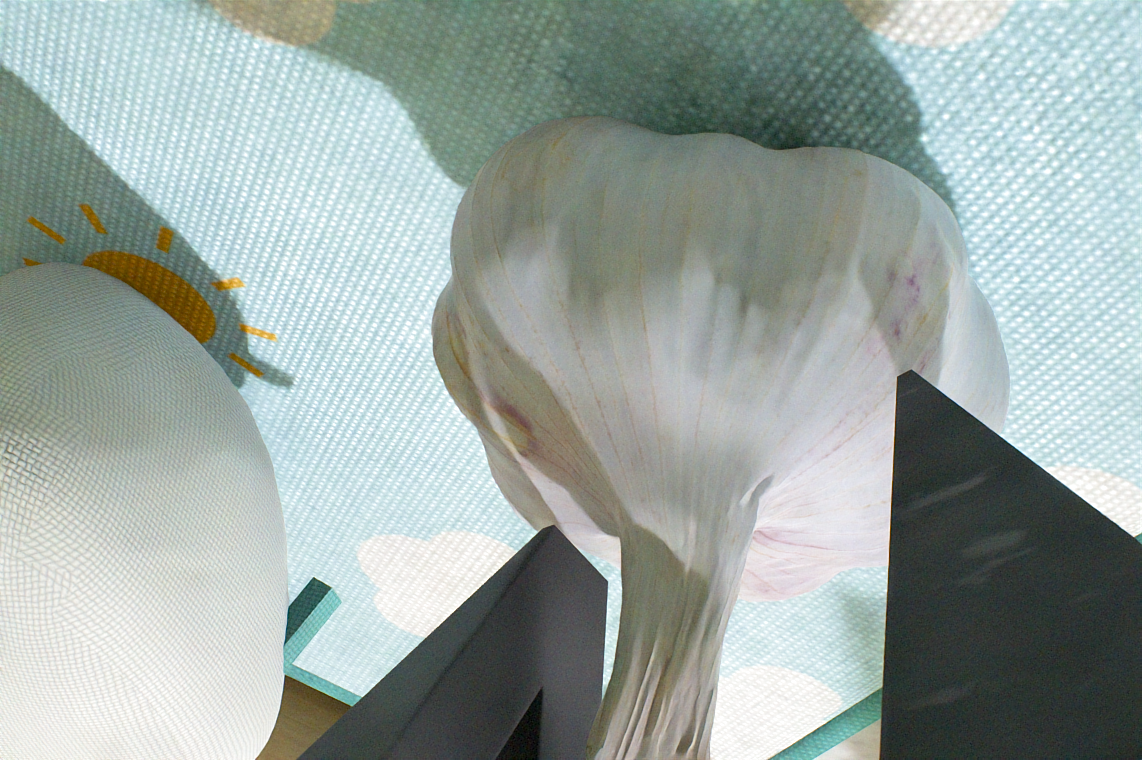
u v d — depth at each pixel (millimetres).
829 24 166
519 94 189
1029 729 89
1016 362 197
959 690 96
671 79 179
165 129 215
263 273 234
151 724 214
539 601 163
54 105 219
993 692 94
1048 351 194
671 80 179
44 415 196
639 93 182
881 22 164
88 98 215
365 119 201
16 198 240
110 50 206
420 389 246
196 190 224
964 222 182
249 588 223
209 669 216
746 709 294
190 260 238
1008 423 207
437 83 192
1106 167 169
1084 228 176
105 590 199
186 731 218
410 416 253
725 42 172
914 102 170
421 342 236
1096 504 214
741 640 276
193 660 213
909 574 114
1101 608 95
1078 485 212
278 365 254
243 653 223
